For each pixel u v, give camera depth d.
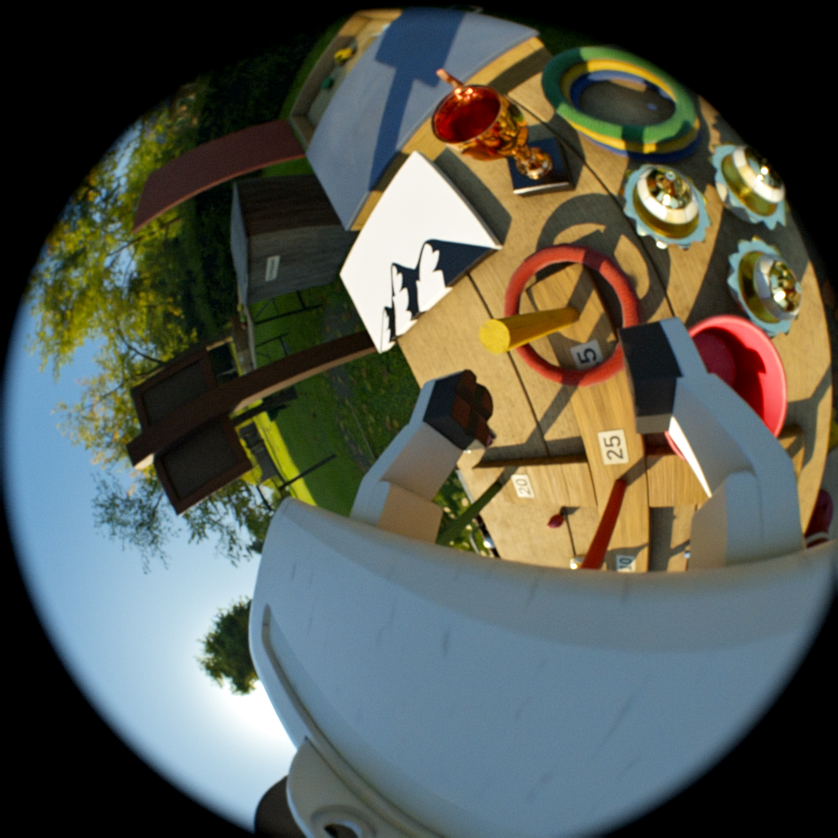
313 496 12.528
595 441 0.240
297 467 11.652
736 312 0.083
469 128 0.089
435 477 0.073
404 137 0.293
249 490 10.677
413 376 1.666
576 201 0.142
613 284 0.147
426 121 0.251
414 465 0.067
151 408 0.415
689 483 0.165
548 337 0.228
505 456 0.381
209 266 2.992
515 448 0.359
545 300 0.210
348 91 0.208
